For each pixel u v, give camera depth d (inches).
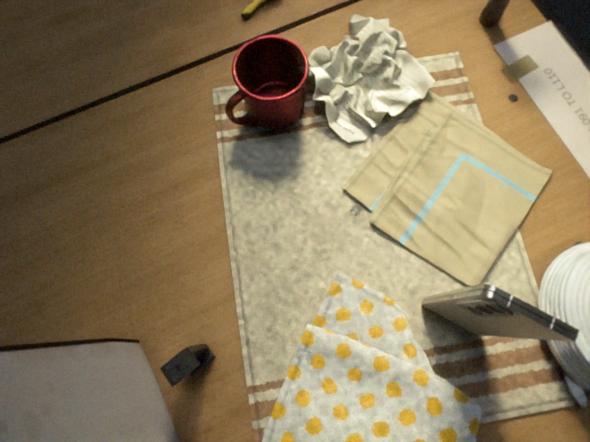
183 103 20.14
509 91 20.21
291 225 18.18
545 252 17.91
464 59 20.76
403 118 19.57
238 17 21.59
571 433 15.87
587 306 14.94
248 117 19.15
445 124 19.42
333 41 21.12
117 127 19.79
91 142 19.57
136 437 12.85
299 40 21.15
